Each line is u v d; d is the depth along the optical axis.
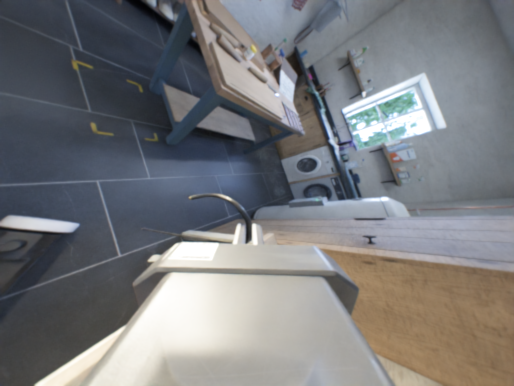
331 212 1.110
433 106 1.898
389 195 2.257
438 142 1.862
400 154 2.018
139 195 0.944
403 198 2.164
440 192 1.928
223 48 0.727
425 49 1.792
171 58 0.958
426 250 0.419
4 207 0.592
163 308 0.052
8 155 0.632
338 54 2.330
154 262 0.085
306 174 2.378
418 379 0.420
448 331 0.374
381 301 0.456
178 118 1.081
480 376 0.353
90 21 1.014
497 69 1.528
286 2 1.619
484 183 1.705
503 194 1.640
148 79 1.216
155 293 0.058
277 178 2.452
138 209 0.920
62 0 0.929
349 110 2.521
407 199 2.139
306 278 0.066
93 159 0.829
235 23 0.846
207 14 0.676
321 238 0.637
